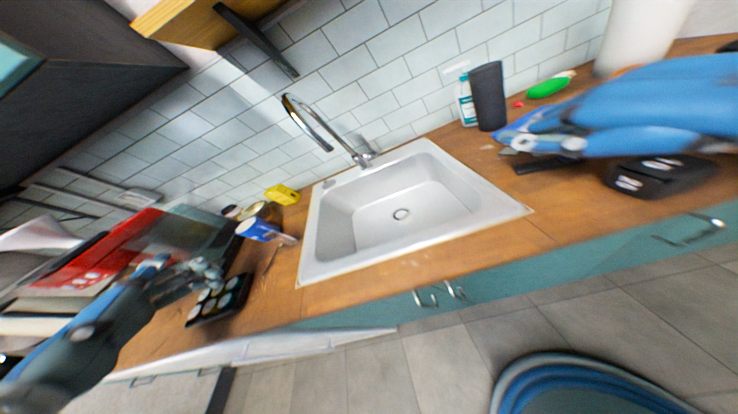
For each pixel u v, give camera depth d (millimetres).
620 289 752
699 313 637
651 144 169
